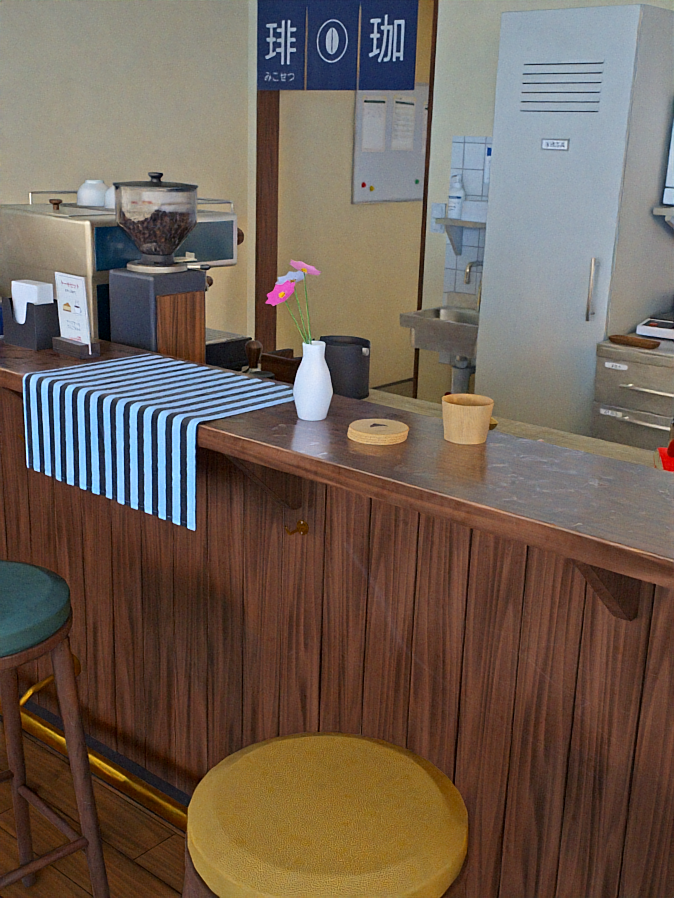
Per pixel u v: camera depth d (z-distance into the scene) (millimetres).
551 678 1610
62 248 2330
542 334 3570
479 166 4207
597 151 3320
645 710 1517
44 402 1877
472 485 1387
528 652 1628
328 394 1660
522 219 3534
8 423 2447
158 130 4579
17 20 3982
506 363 3683
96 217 2321
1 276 2505
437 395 4569
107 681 2393
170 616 2196
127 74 4401
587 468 1475
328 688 1933
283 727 2033
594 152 3326
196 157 4771
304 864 1117
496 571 1637
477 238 4277
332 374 2443
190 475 1657
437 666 1752
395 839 1161
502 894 1759
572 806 1632
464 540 1664
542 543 1267
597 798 1599
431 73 4266
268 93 4919
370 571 1807
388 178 5830
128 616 2294
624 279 3450
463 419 1556
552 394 3590
